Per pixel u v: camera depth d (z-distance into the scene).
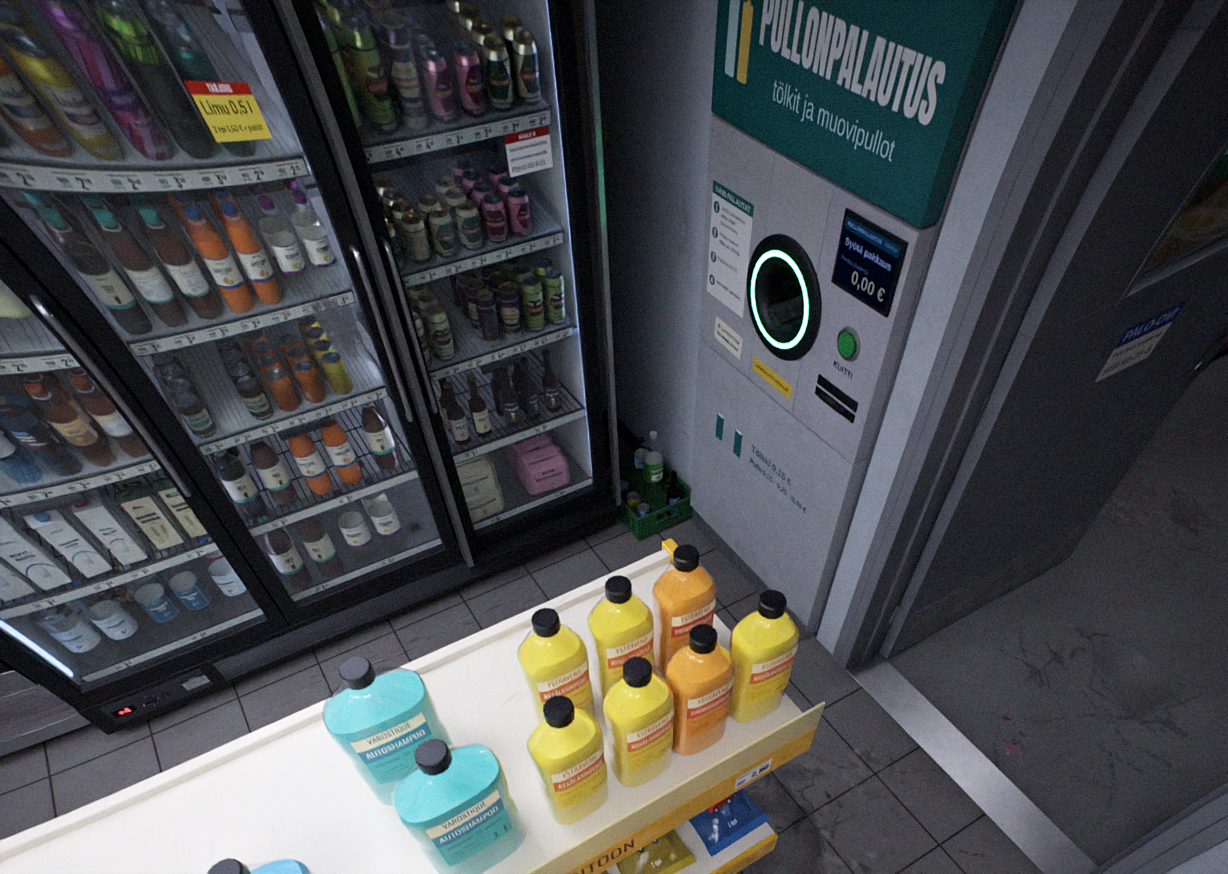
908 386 1.910
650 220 2.594
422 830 0.753
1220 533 3.168
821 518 2.382
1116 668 2.760
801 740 1.022
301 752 1.003
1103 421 2.278
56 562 2.215
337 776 0.981
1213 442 3.517
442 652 1.084
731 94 1.930
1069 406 2.079
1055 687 2.712
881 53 1.546
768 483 2.560
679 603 0.930
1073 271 1.622
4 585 2.166
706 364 2.575
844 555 2.463
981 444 1.979
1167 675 2.740
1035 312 1.694
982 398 1.892
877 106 1.589
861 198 1.724
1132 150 1.455
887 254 1.704
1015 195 1.466
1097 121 1.404
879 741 2.581
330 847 0.923
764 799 2.452
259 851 0.921
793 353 2.127
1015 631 2.867
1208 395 3.726
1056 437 2.179
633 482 3.390
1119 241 1.638
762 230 2.039
